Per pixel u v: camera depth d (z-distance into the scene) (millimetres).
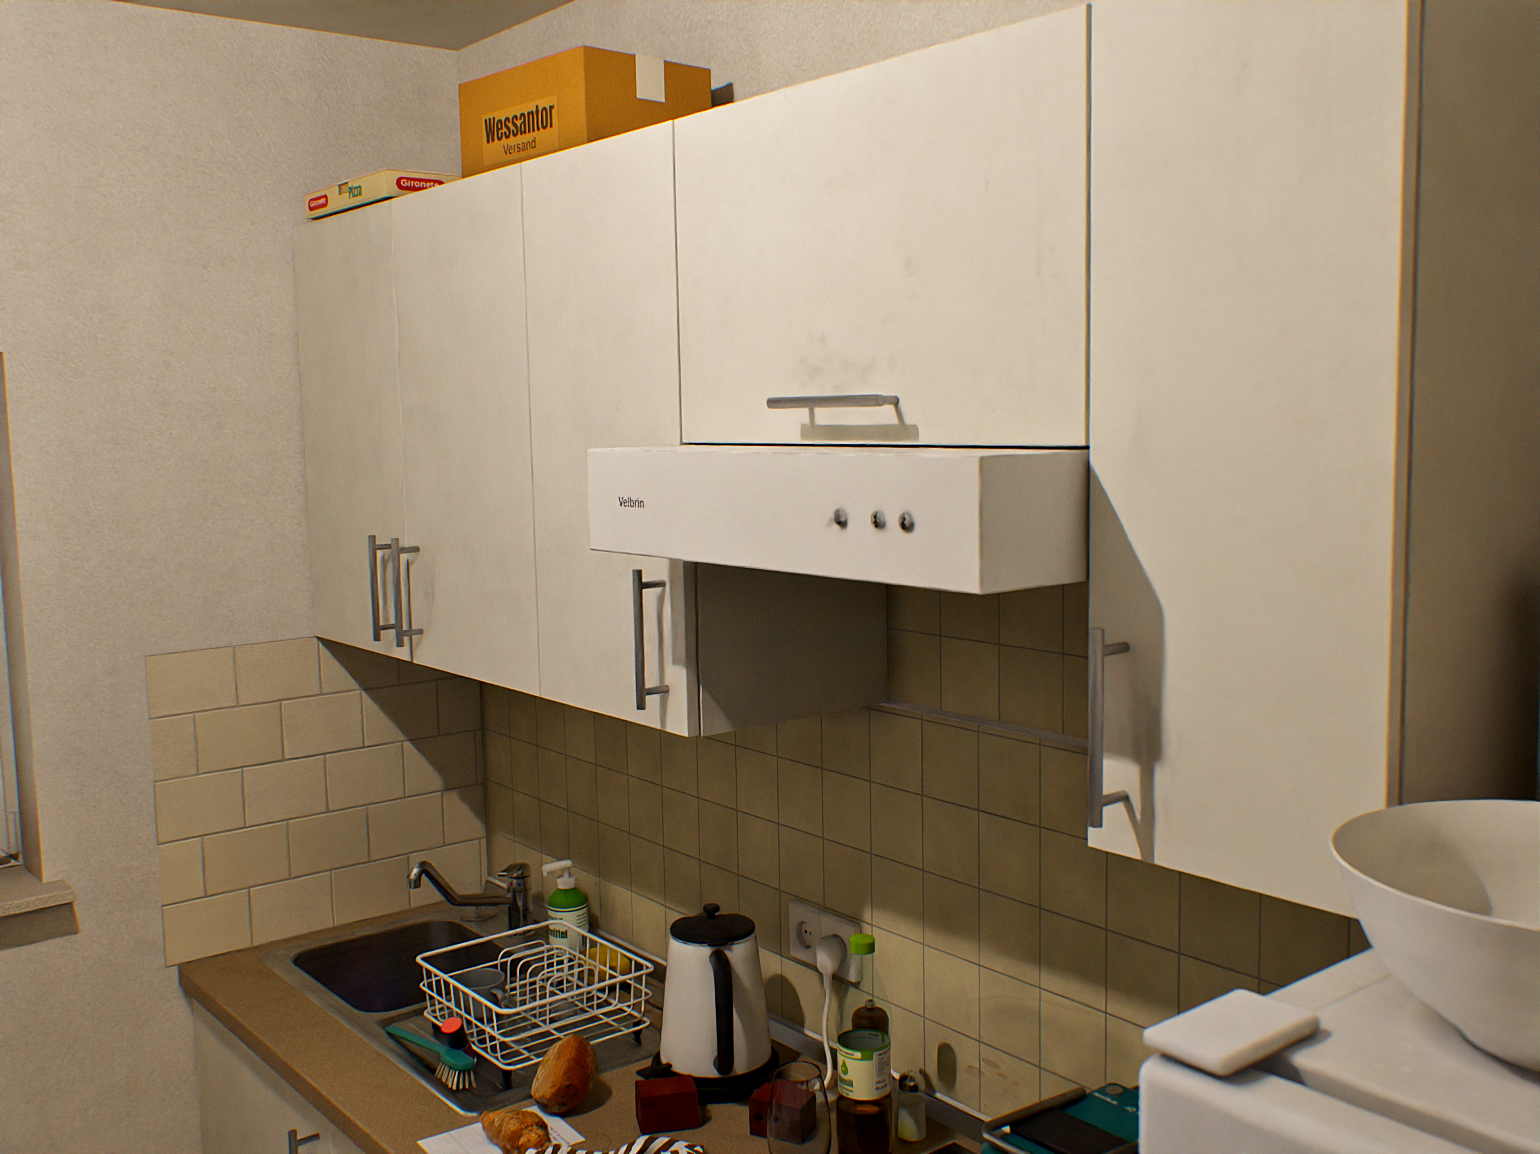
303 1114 2203
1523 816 1031
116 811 2490
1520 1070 870
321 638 2689
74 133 2373
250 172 2549
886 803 2002
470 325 2122
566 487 1954
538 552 2026
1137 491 1242
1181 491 1208
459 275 2135
